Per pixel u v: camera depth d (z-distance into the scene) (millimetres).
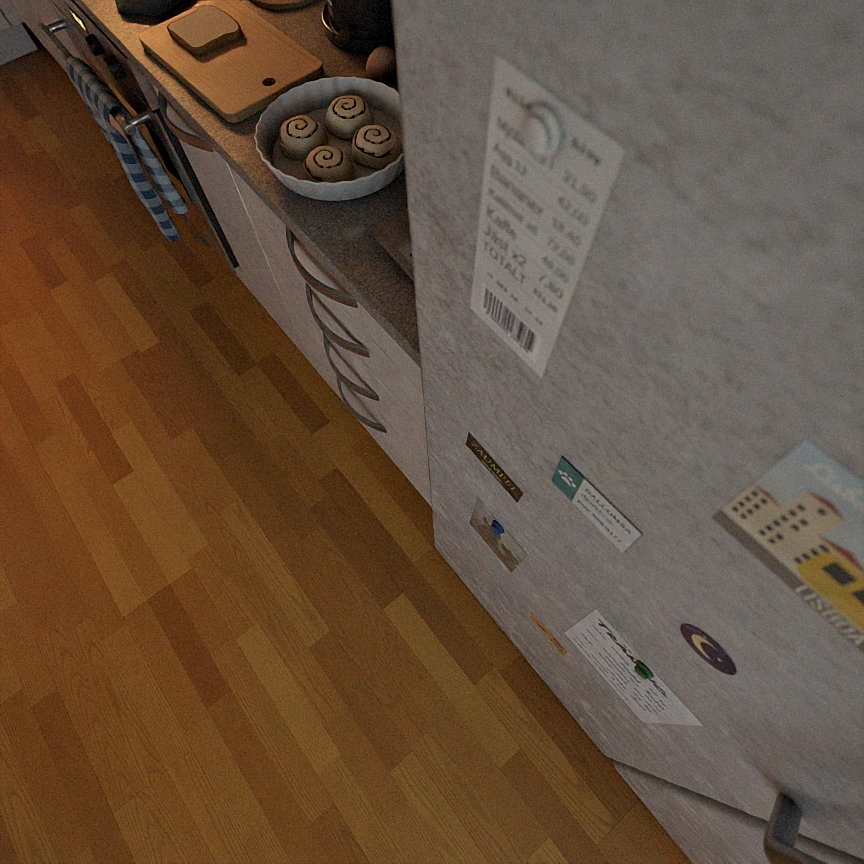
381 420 1214
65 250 1965
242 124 862
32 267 1934
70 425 1657
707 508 329
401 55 308
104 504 1545
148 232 1994
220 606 1417
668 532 384
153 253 1949
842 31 148
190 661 1361
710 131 193
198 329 1800
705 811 759
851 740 352
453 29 263
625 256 261
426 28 278
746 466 280
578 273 295
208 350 1763
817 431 231
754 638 375
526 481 554
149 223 2013
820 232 183
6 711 1323
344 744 1276
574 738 1270
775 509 280
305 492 1546
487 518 769
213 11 951
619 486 402
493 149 291
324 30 955
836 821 441
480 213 336
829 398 217
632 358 302
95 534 1508
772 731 438
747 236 205
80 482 1576
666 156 212
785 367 225
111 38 1008
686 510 349
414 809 1218
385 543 1478
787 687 378
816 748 396
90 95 1201
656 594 462
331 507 1526
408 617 1394
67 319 1831
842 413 217
